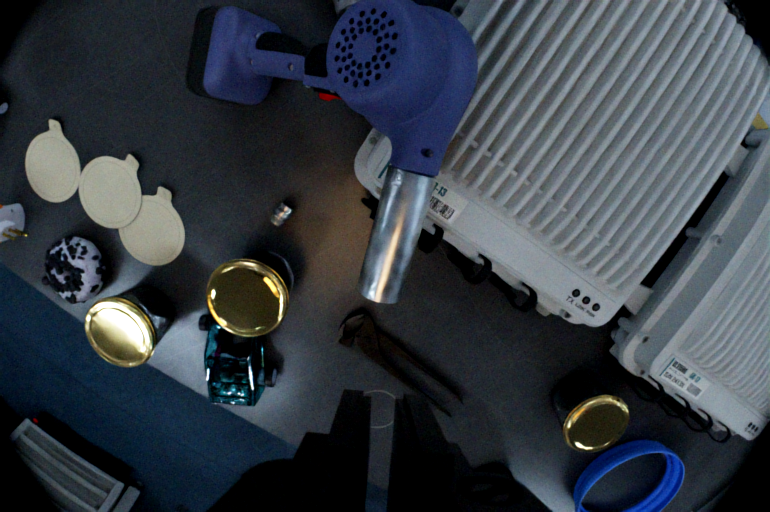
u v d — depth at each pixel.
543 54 0.280
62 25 0.349
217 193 0.401
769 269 0.331
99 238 0.412
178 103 0.376
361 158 0.344
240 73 0.311
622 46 0.287
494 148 0.306
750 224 0.338
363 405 0.083
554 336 0.451
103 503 1.324
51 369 1.426
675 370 0.370
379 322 0.443
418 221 0.253
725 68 0.278
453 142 0.307
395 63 0.194
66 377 1.436
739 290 0.333
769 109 0.380
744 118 0.295
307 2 0.353
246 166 0.394
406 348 0.453
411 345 0.452
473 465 0.503
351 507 0.052
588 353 0.459
